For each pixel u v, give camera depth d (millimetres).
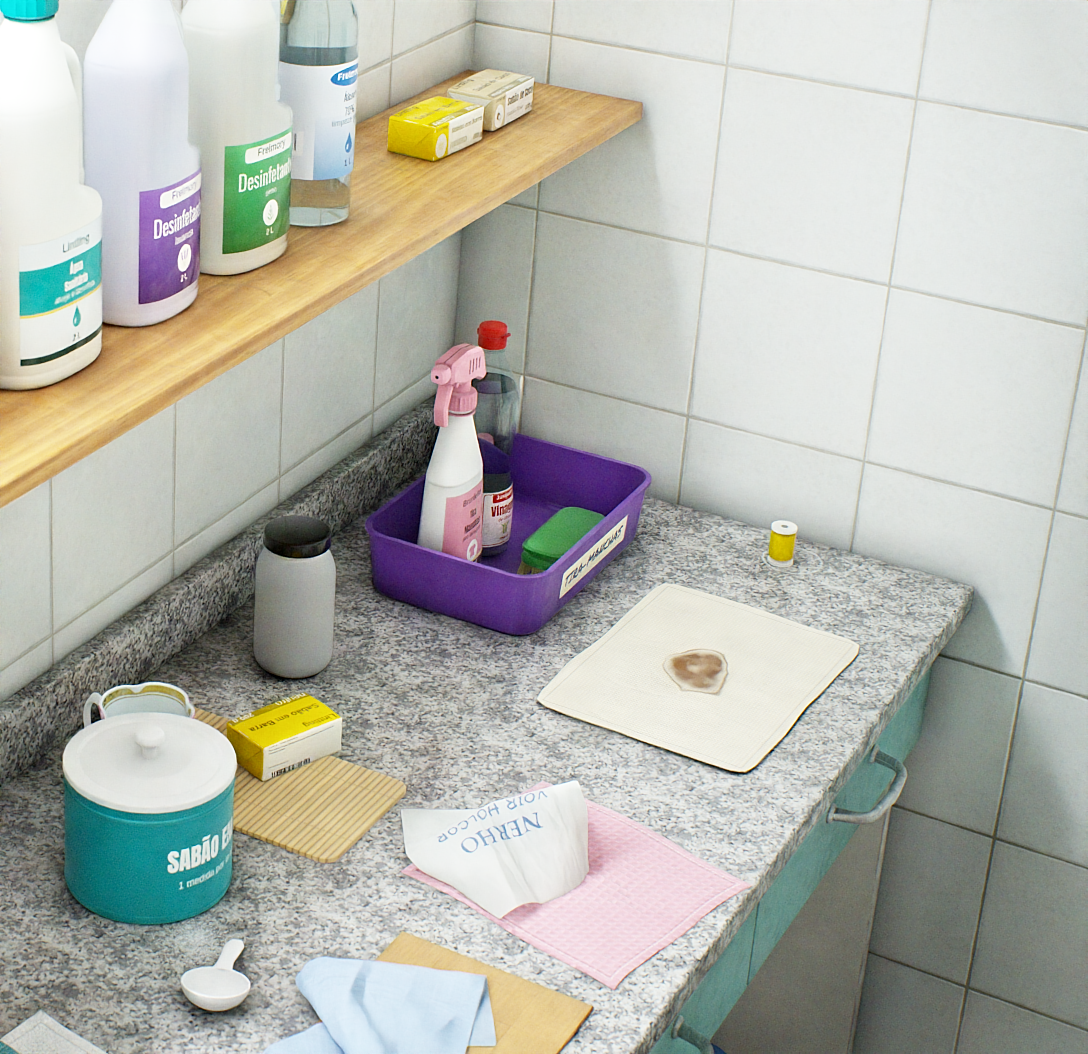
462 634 2381
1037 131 2319
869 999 2756
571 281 2657
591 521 2514
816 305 2506
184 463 2297
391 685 2288
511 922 1946
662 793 2127
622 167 2576
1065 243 2341
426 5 2505
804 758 2184
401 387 2676
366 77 2429
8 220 1741
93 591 2208
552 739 2205
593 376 2682
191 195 1916
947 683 2569
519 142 2384
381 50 2443
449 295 2728
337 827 2061
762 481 2610
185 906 1935
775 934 2237
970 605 2496
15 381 1793
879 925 2716
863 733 2226
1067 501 2427
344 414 2569
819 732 2225
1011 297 2388
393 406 2670
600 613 2426
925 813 2636
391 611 2422
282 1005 1846
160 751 1954
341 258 2073
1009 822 2583
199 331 1915
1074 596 2457
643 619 2411
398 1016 1798
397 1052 1767
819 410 2544
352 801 2098
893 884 2688
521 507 2639
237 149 1981
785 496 2600
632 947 1919
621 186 2585
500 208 2676
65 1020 1824
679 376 2623
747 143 2488
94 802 1904
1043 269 2361
